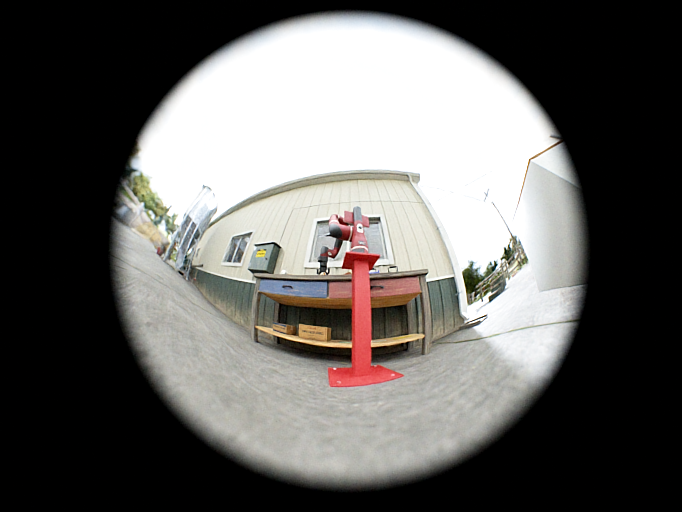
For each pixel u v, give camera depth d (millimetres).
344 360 989
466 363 159
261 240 2488
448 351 504
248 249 2376
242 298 1750
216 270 2187
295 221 2635
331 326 1504
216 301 1649
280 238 2417
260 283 1241
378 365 722
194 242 1706
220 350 178
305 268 2007
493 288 1709
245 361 283
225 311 1545
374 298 1116
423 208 2558
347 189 3120
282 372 395
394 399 166
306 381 368
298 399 152
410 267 1851
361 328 708
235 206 3683
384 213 2504
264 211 3127
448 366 263
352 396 246
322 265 1345
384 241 2201
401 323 1439
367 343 656
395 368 590
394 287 1117
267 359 517
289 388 226
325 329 1138
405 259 1943
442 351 582
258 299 1177
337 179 3423
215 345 177
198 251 3256
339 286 1175
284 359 678
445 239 1937
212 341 183
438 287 1618
